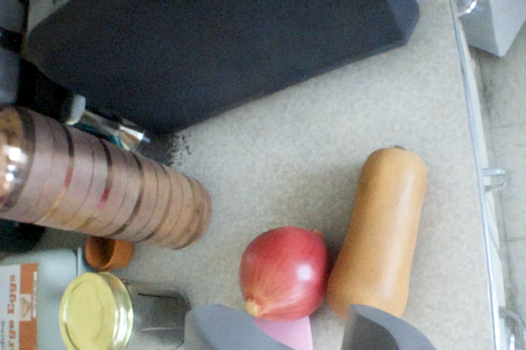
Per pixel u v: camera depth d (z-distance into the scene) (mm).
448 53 358
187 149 455
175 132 443
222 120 441
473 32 1110
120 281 369
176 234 414
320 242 354
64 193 298
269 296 332
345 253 336
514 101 1192
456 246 354
